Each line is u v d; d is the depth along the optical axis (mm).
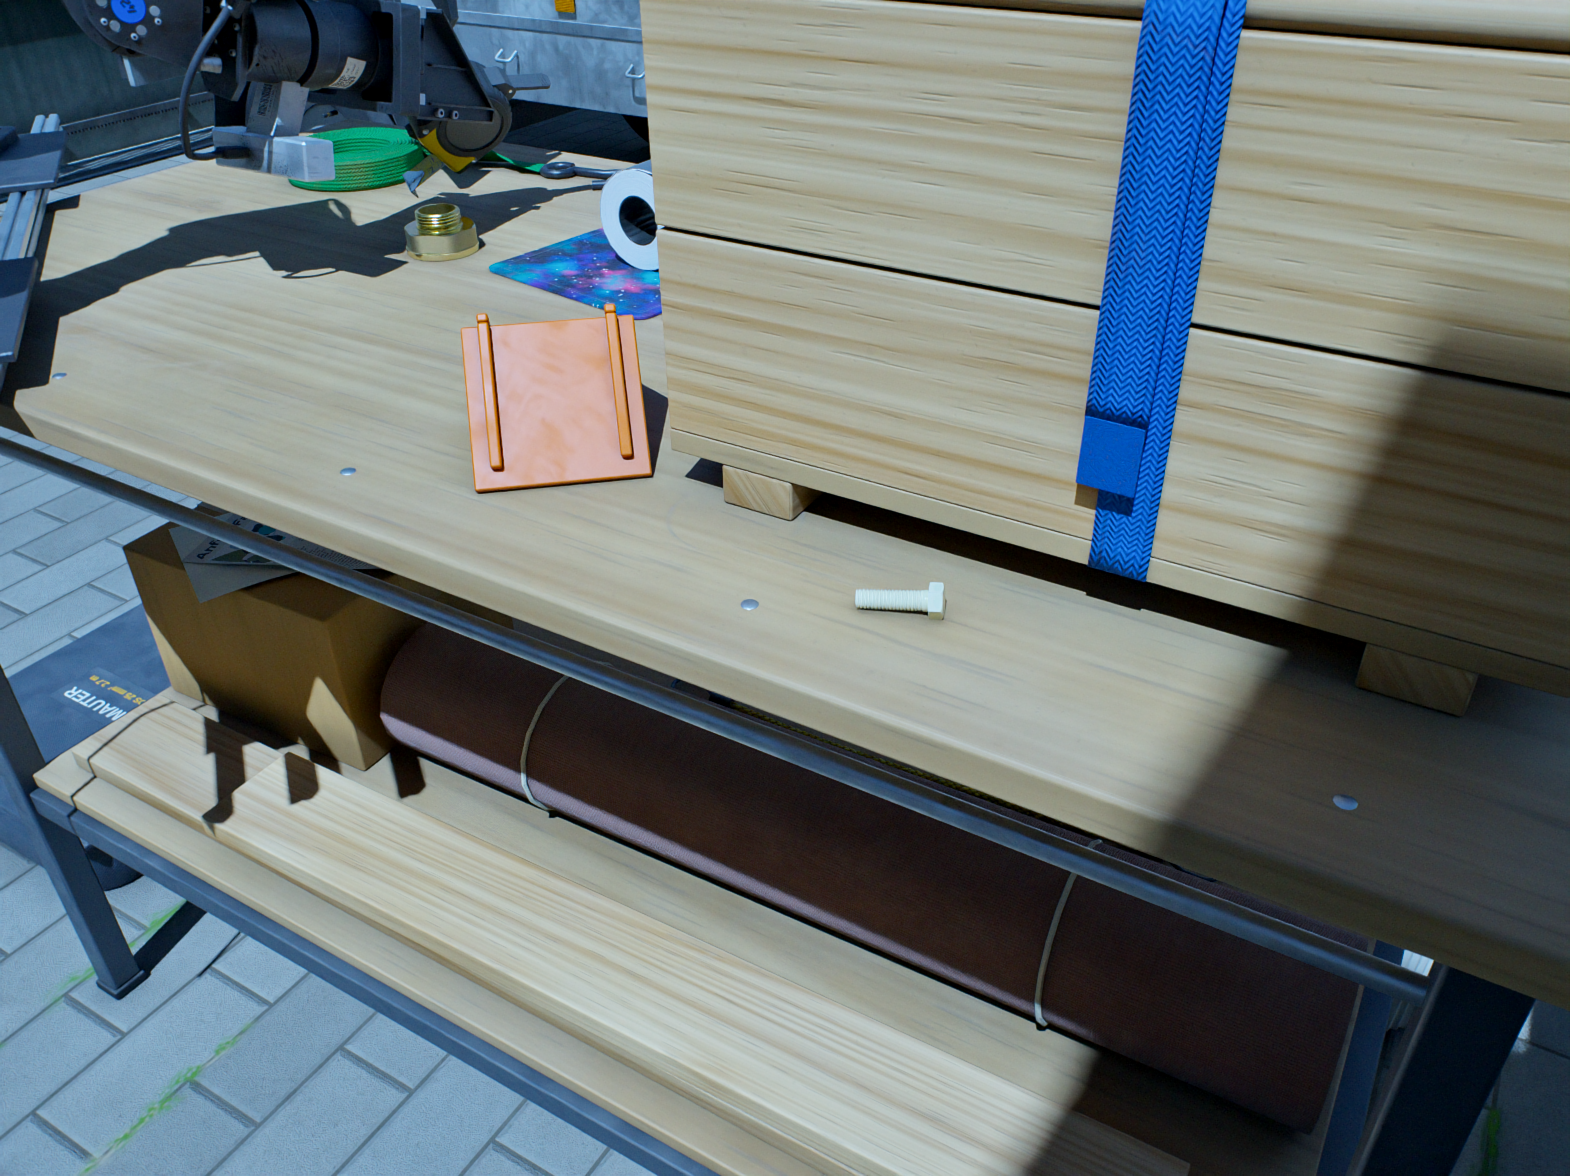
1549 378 406
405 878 978
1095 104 438
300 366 771
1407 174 399
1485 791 446
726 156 525
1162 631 529
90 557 2027
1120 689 497
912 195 490
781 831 932
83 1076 1224
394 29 849
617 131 4320
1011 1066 880
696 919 994
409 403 725
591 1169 1138
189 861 1053
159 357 785
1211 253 442
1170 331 462
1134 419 479
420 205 1050
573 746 1014
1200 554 502
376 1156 1150
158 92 4013
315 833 1020
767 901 973
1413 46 382
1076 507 521
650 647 536
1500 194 388
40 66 3684
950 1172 770
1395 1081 475
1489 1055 445
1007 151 462
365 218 1021
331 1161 1147
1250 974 801
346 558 1128
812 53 483
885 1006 923
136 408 723
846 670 509
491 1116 1183
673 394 606
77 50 3762
